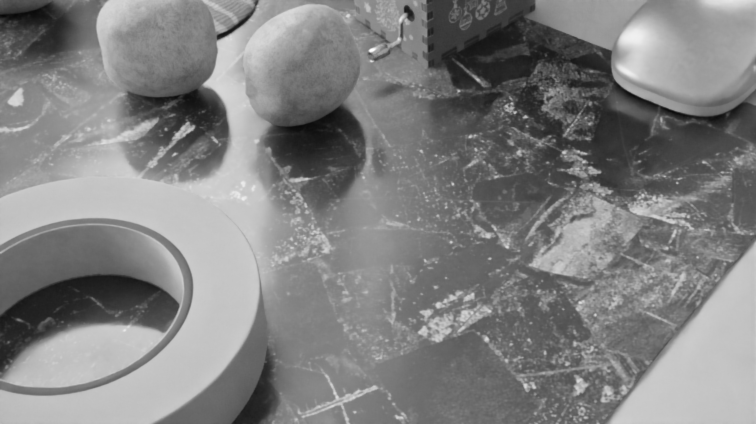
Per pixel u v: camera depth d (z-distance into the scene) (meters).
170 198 0.539
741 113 0.602
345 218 0.565
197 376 0.474
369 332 0.520
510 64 0.634
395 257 0.548
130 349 0.519
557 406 0.491
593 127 0.600
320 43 0.580
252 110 0.618
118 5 0.599
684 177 0.574
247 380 0.493
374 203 0.571
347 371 0.507
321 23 0.583
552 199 0.568
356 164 0.589
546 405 0.492
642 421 0.487
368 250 0.551
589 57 0.635
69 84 0.637
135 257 0.537
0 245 0.524
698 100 0.594
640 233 0.552
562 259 0.543
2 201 0.542
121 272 0.545
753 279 0.533
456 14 0.628
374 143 0.598
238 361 0.482
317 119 0.603
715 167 0.578
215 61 0.617
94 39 0.661
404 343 0.515
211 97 0.626
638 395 0.495
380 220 0.563
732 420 0.486
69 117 0.619
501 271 0.540
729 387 0.496
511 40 0.647
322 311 0.529
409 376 0.504
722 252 0.542
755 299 0.526
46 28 0.669
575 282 0.534
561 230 0.555
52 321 0.531
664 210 0.561
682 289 0.529
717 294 0.528
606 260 0.542
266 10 0.673
